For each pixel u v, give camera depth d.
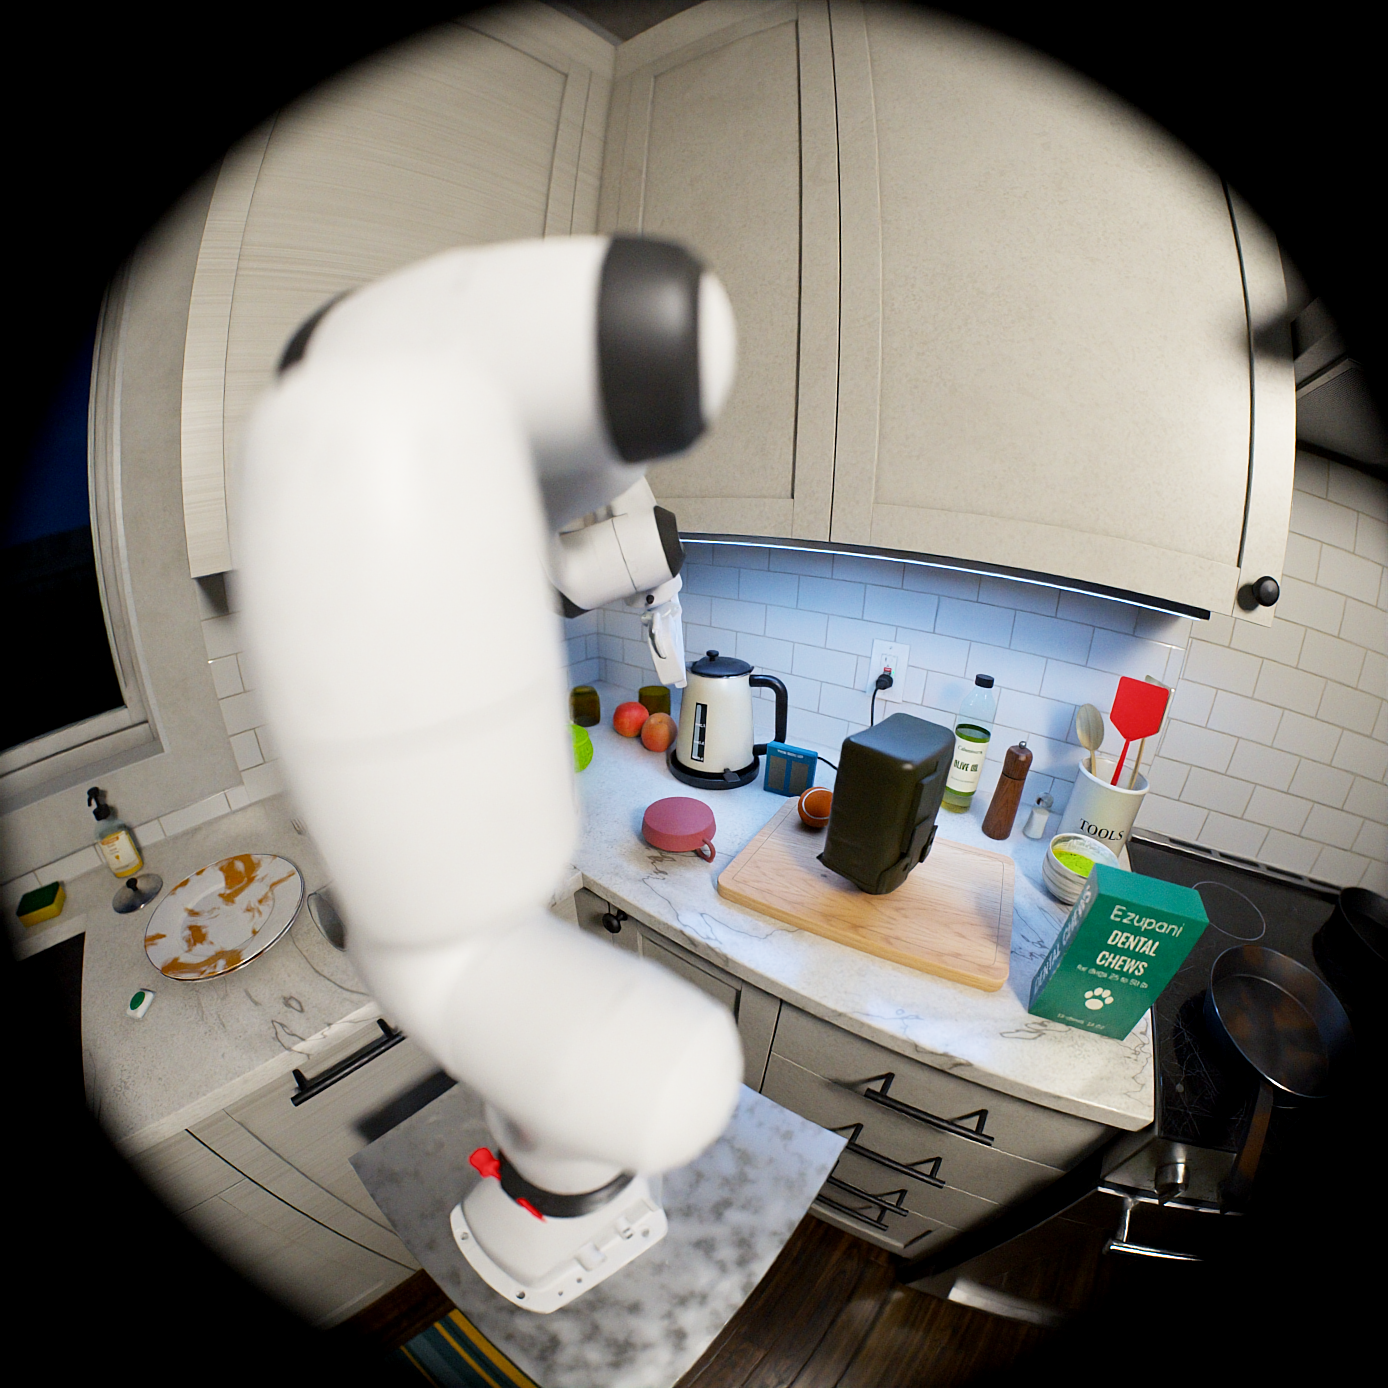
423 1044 0.196
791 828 0.772
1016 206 0.352
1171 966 0.332
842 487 0.615
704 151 0.526
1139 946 0.351
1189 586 0.396
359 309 0.130
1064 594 0.733
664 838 0.697
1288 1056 0.252
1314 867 0.497
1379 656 0.366
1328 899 0.451
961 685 0.894
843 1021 0.475
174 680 0.576
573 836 0.180
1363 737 0.409
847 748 0.541
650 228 0.635
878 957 0.545
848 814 0.556
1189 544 0.388
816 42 0.335
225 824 0.660
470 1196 0.279
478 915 0.143
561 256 0.130
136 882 0.445
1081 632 0.732
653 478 0.796
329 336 0.130
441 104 0.356
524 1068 0.171
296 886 0.536
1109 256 0.319
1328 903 0.442
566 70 0.448
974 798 0.899
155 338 0.363
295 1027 0.365
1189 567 0.391
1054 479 0.464
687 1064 0.175
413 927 0.136
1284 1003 0.318
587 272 0.130
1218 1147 0.210
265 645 0.097
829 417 0.593
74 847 0.418
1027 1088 0.357
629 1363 0.185
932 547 0.572
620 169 0.607
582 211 0.645
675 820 0.726
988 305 0.431
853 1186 0.609
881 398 0.552
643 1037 0.180
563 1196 0.255
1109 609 0.691
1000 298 0.419
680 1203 0.341
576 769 0.946
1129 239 0.293
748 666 0.914
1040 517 0.489
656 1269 0.275
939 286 0.453
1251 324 0.243
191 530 0.380
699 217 0.583
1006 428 0.477
